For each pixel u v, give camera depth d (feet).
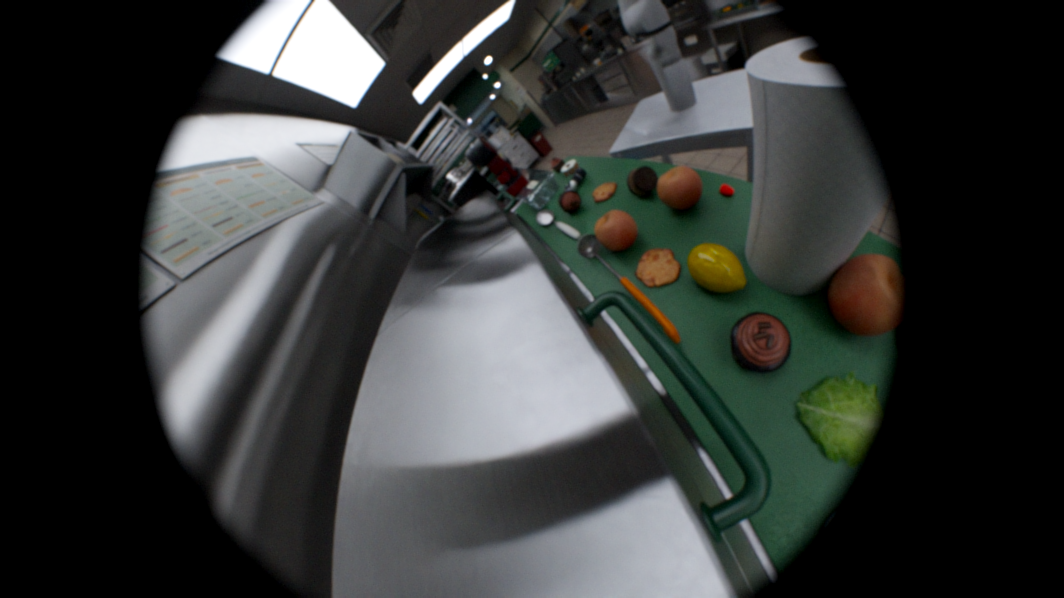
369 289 1.634
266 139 1.200
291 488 0.348
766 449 0.271
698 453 0.448
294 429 0.540
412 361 0.752
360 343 1.228
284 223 1.126
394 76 4.455
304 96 2.073
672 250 0.878
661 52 0.814
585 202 1.653
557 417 0.353
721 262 0.532
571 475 0.265
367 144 1.785
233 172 0.701
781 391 0.315
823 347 0.241
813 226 0.201
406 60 4.170
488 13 4.561
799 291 0.346
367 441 0.563
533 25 7.891
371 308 1.521
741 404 0.404
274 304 0.796
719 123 0.832
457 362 0.609
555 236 1.739
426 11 2.626
